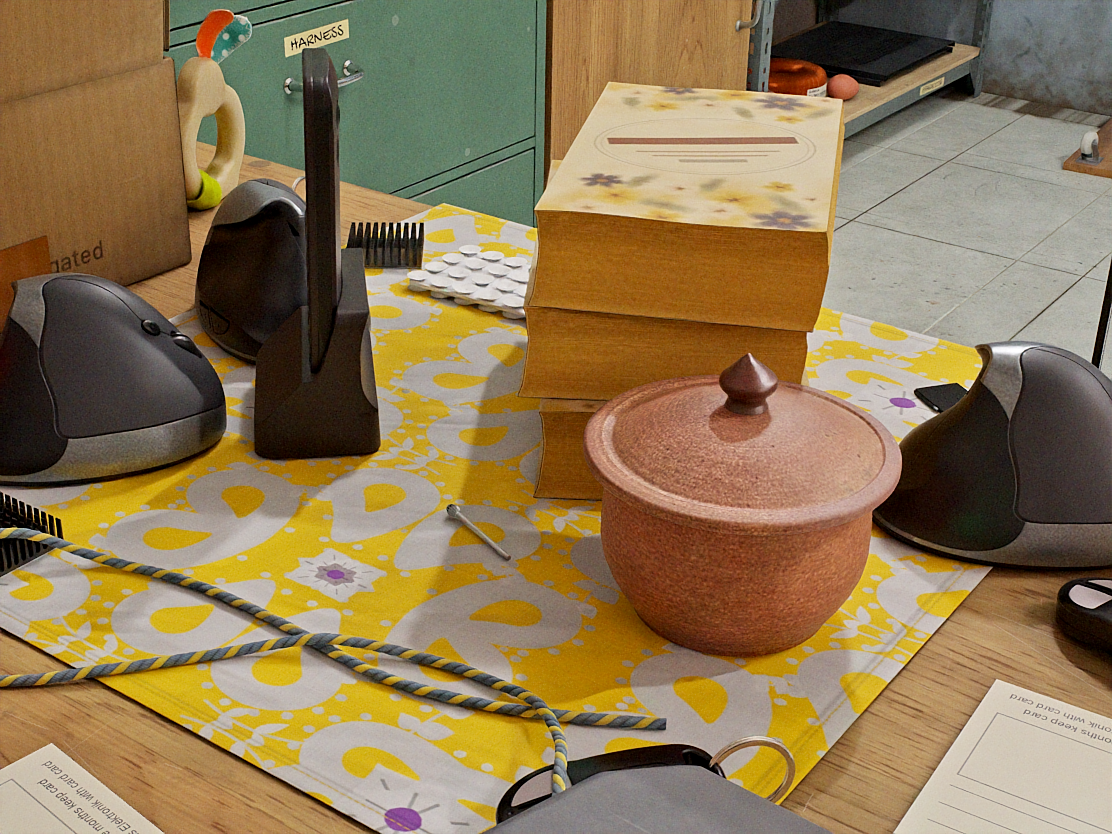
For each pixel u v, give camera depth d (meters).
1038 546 0.607
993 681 0.553
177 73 1.991
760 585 0.532
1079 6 4.092
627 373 0.635
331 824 0.483
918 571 0.611
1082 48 4.126
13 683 0.537
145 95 0.814
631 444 0.550
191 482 0.660
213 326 0.771
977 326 2.950
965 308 3.022
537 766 0.506
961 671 0.558
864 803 0.496
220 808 0.489
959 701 0.543
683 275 0.605
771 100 0.734
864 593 0.597
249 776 0.502
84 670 0.540
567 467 0.646
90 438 0.650
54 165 0.783
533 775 0.482
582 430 0.638
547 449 0.642
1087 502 0.605
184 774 0.502
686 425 0.547
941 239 3.340
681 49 2.976
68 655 0.553
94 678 0.545
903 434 0.710
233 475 0.666
